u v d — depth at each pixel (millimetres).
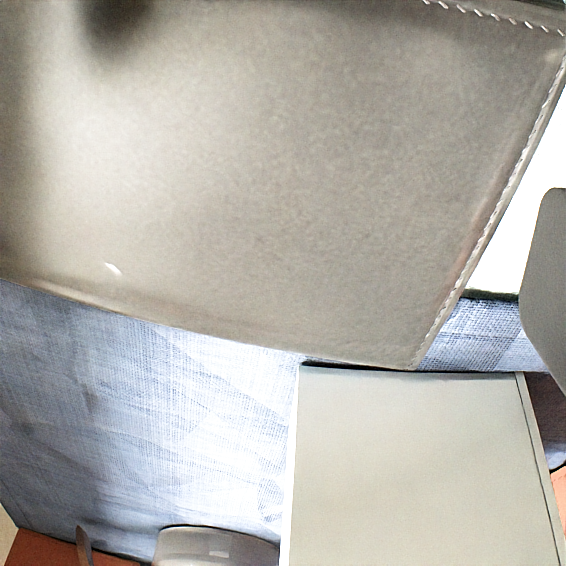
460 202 90
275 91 86
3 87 93
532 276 66
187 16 83
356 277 101
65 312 150
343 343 110
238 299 107
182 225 100
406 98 84
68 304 148
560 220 61
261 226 98
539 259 65
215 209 98
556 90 81
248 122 89
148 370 158
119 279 110
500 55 79
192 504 215
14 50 89
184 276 106
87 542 248
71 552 289
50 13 86
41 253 110
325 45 82
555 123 101
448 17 78
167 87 88
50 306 150
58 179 100
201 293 108
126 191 99
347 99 85
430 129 85
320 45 82
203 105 89
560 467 162
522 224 114
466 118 84
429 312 103
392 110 85
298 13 80
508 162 87
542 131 84
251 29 82
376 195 92
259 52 84
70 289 115
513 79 80
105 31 86
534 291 65
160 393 165
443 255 96
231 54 84
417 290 100
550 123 101
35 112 94
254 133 90
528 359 132
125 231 103
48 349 163
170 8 83
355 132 87
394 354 111
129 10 84
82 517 258
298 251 99
